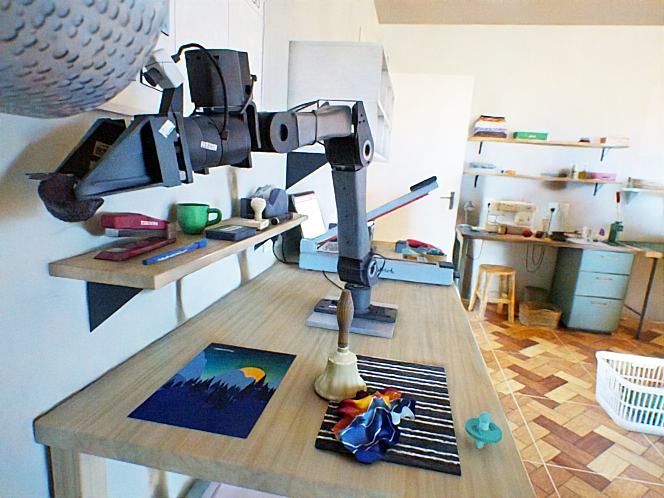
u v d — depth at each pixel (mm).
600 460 1801
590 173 3620
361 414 516
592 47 3435
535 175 3709
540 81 3556
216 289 981
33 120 468
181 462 472
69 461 518
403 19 3558
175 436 495
